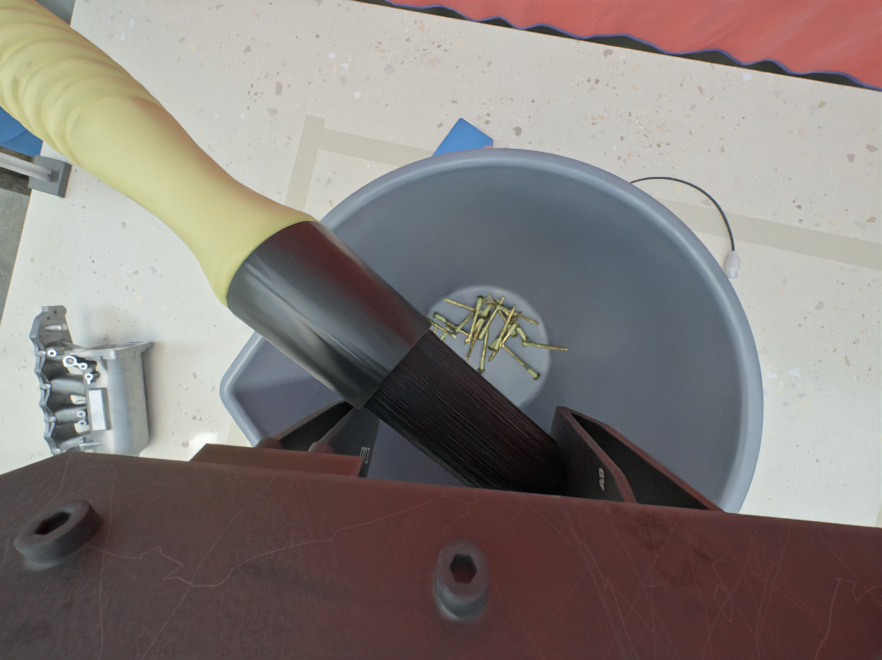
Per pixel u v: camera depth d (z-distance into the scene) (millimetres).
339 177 486
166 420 521
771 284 417
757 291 419
